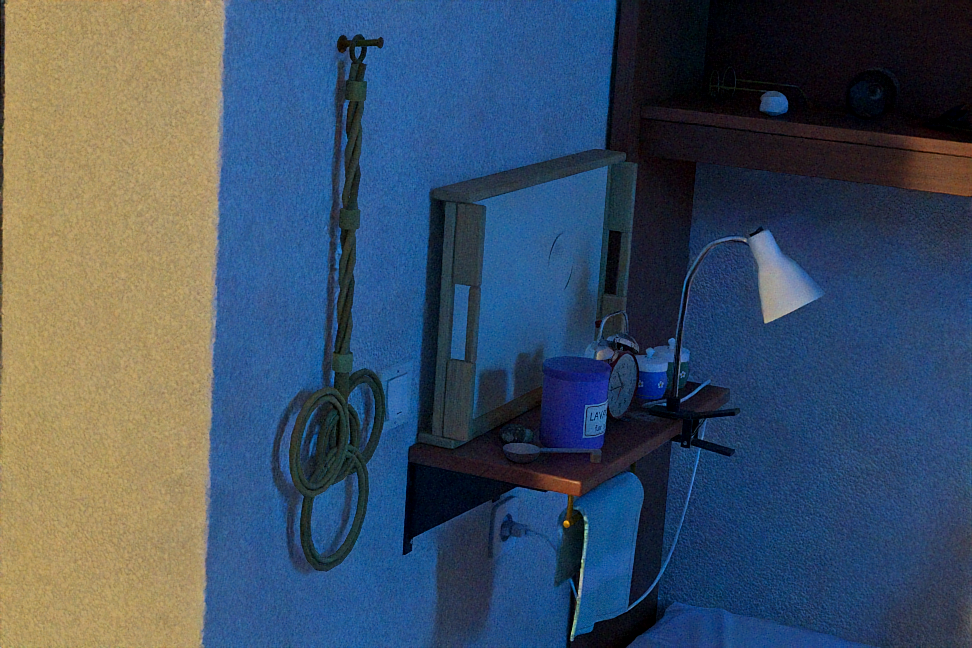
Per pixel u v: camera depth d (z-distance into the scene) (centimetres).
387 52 238.9
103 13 212.5
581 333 301.1
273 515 231.2
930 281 322.0
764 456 339.7
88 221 218.1
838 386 331.8
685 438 281.0
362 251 241.0
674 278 334.0
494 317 271.0
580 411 260.8
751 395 338.8
